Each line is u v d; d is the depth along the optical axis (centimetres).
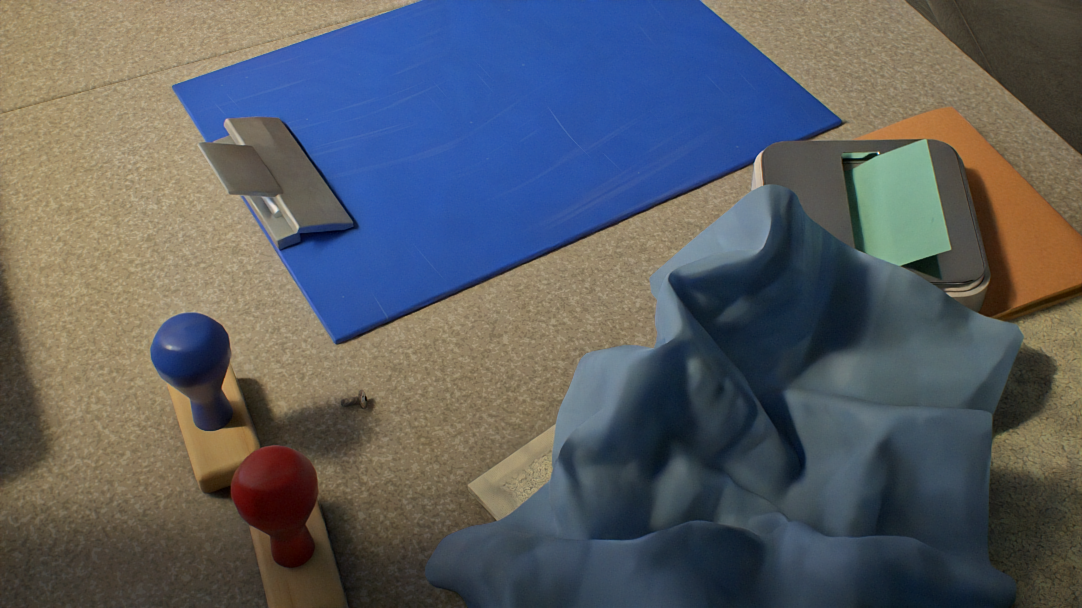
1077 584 50.1
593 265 62.6
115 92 72.0
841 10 77.4
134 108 71.0
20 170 67.5
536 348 59.0
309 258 62.4
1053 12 123.4
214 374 50.2
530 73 72.5
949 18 126.4
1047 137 69.2
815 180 62.0
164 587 50.5
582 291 61.5
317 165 67.1
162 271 62.4
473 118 69.8
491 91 71.4
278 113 70.1
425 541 51.9
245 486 45.0
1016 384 57.0
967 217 59.6
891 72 73.2
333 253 62.7
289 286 61.7
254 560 51.3
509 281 61.9
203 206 65.6
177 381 49.8
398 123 69.5
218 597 50.2
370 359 58.5
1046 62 117.6
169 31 76.0
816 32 75.9
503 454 54.9
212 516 52.8
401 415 56.3
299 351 58.9
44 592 50.4
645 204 65.1
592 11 76.7
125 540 52.0
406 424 56.0
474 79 72.2
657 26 75.6
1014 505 52.6
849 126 69.9
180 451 55.0
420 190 65.8
